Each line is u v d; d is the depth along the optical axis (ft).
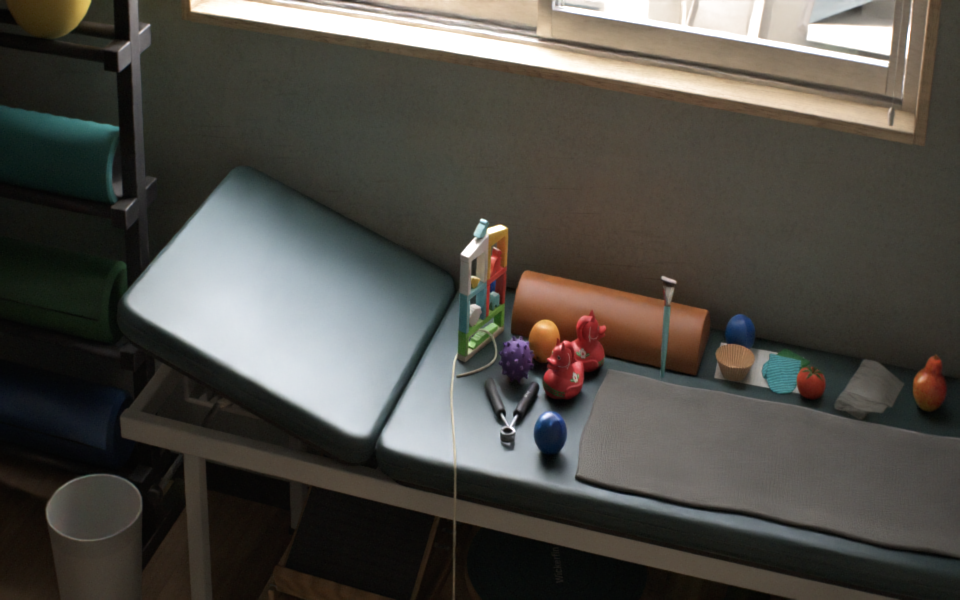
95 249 12.418
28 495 12.674
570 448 9.748
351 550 10.736
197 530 10.392
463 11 11.287
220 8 11.461
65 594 10.999
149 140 11.935
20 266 11.584
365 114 11.333
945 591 8.864
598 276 11.222
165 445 10.246
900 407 10.230
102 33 11.064
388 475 9.724
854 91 10.562
